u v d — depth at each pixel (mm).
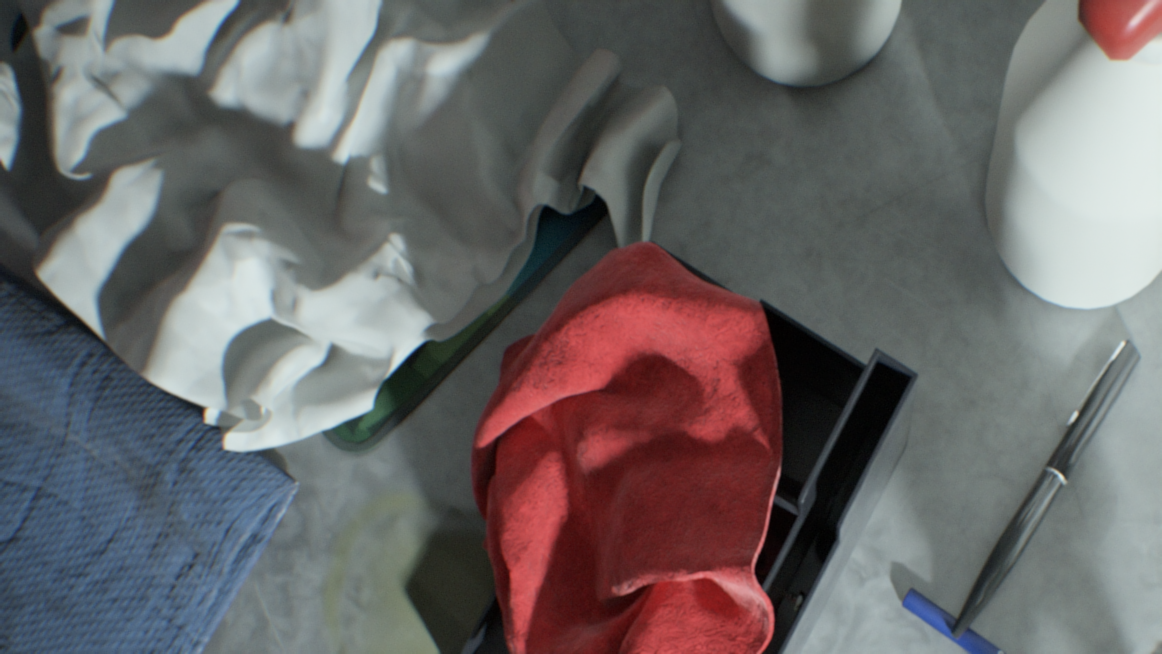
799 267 937
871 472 812
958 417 926
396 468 927
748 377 834
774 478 820
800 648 897
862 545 918
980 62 949
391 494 925
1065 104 776
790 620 911
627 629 838
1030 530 905
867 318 933
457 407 930
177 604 914
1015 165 826
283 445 929
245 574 920
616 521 840
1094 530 917
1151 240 842
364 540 923
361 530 923
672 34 953
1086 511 919
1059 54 772
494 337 935
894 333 932
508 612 861
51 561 918
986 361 929
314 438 930
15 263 944
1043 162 802
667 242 940
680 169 944
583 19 955
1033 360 929
